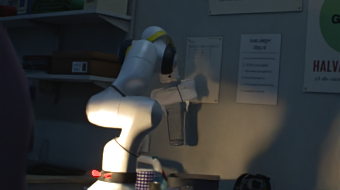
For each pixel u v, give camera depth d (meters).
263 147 2.812
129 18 3.366
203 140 3.035
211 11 3.053
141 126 2.159
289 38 2.764
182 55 3.158
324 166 2.608
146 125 2.160
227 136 2.945
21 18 3.625
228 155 2.933
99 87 3.536
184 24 3.164
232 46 2.963
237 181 2.597
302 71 2.710
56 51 3.417
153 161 2.842
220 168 2.957
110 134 3.452
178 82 3.163
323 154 2.615
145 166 3.267
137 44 2.342
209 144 3.010
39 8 3.522
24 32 4.044
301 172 2.677
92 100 2.211
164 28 3.250
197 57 3.089
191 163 3.072
